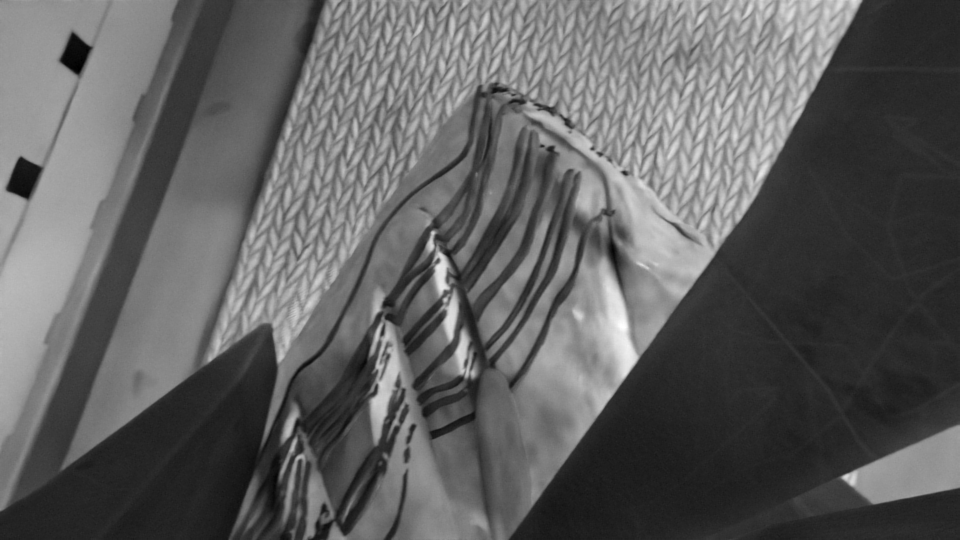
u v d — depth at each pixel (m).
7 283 0.183
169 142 0.232
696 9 0.248
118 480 0.068
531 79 0.243
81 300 0.210
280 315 0.226
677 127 0.238
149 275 0.234
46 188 0.188
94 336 0.218
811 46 0.244
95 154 0.205
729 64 0.243
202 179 0.240
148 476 0.068
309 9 0.254
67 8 0.180
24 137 0.176
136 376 0.227
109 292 0.220
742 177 0.235
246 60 0.250
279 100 0.246
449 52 0.245
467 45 0.246
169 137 0.231
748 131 0.238
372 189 0.235
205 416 0.078
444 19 0.248
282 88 0.247
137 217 0.225
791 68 0.243
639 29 0.246
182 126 0.238
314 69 0.244
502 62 0.244
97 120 0.202
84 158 0.201
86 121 0.198
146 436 0.074
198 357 0.228
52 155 0.188
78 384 0.216
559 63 0.244
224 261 0.234
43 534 0.061
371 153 0.238
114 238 0.215
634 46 0.245
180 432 0.075
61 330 0.208
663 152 0.237
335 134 0.239
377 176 0.236
